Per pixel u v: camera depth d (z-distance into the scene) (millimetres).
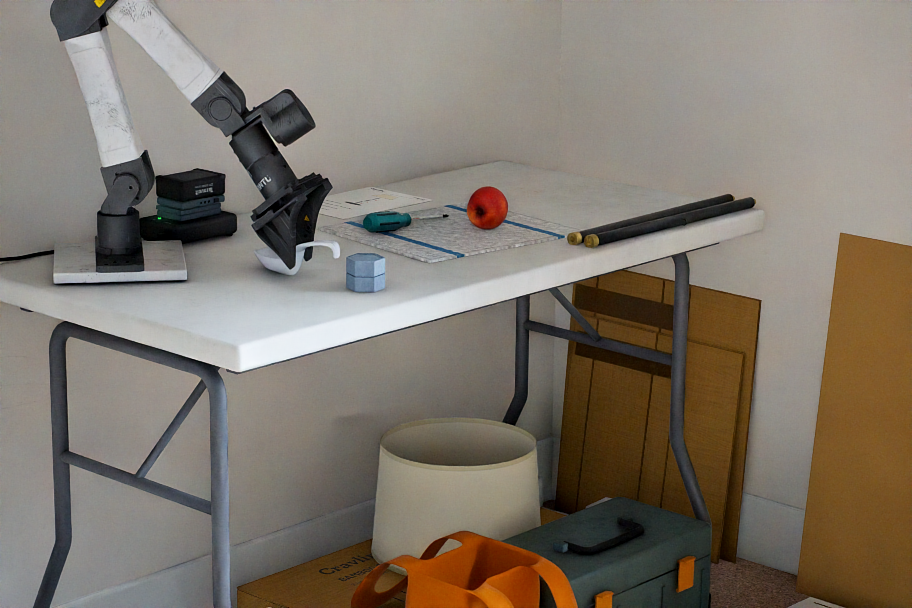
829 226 4105
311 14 3949
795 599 4164
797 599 4164
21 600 3716
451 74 4236
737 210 3917
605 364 4477
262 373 4020
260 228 3431
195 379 3906
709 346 4311
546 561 3691
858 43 3995
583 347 4511
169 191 3643
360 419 4226
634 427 4437
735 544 4322
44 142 3582
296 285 3408
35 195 3588
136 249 3462
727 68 4193
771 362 4246
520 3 4340
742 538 4348
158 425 3864
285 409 4078
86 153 3646
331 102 4023
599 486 4501
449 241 3672
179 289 3377
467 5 4233
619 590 3820
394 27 4104
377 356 4228
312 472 4158
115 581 3857
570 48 4434
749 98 4172
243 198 3911
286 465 4106
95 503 3793
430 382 4349
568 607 3657
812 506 4163
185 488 3936
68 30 3355
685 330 4020
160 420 3865
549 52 4427
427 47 4176
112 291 3362
